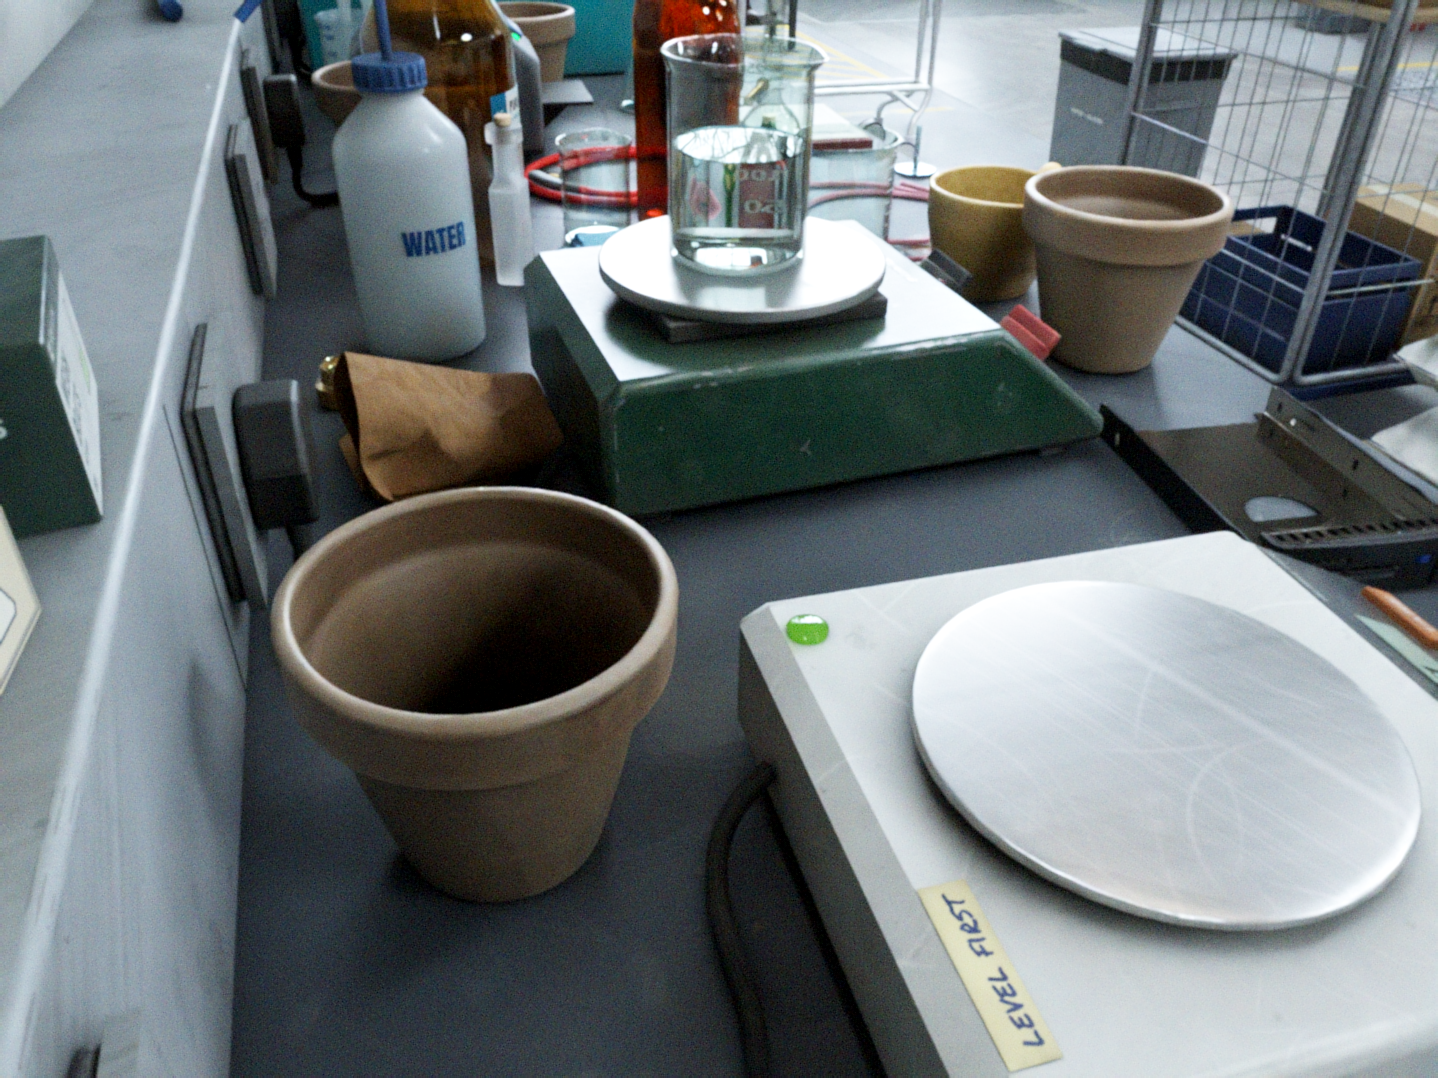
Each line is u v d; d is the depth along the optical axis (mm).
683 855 371
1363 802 296
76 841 213
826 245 577
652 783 398
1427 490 572
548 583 375
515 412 564
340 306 749
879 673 353
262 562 438
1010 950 270
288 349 692
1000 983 262
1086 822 290
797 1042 317
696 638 465
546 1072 308
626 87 1289
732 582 498
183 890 286
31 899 196
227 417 408
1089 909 280
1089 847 283
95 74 727
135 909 243
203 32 849
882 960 284
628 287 526
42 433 276
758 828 381
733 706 431
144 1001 238
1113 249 613
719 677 445
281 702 430
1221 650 348
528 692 392
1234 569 403
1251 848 283
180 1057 258
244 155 635
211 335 430
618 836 378
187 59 768
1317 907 269
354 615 352
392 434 518
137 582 291
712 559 512
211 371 404
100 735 238
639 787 396
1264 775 304
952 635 352
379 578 360
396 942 342
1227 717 323
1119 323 649
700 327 516
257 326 673
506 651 386
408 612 368
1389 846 284
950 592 389
